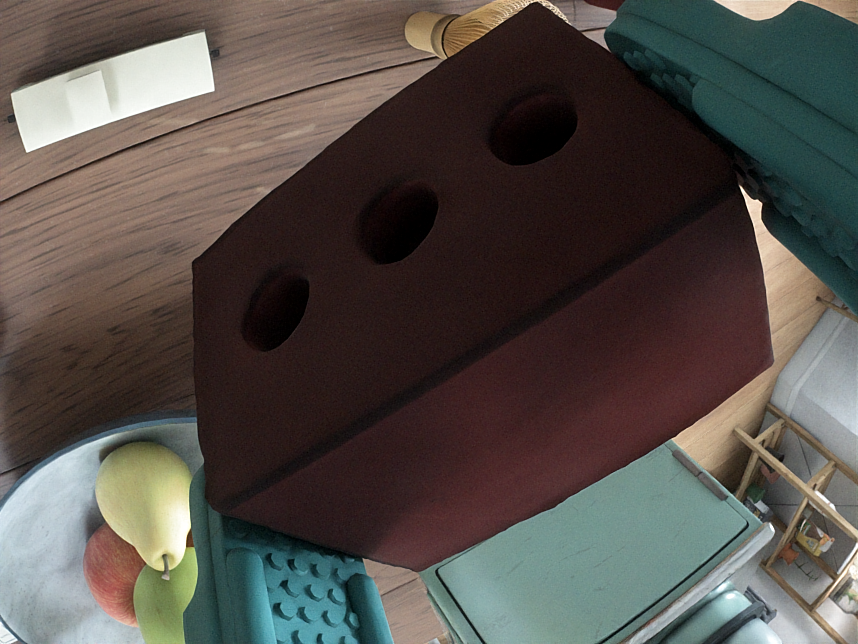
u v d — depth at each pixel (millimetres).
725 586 426
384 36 338
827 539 2409
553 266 65
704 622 409
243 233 103
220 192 342
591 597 428
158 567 316
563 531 478
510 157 85
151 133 305
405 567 108
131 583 355
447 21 306
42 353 332
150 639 308
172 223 337
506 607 438
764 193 67
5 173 273
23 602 333
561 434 85
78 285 325
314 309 83
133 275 340
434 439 76
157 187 322
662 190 61
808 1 1548
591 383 77
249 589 76
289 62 321
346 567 97
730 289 71
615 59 73
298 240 92
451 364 67
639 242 61
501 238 70
